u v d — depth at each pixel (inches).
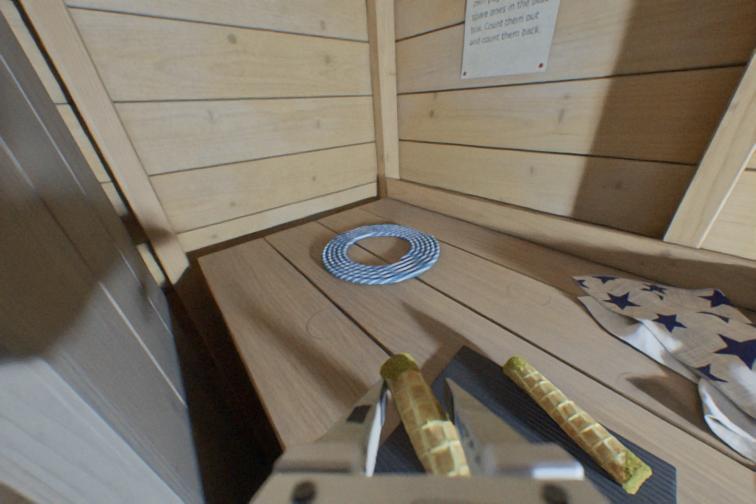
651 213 19.84
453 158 31.17
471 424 4.42
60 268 8.09
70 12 17.30
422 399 6.50
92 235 12.15
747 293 15.07
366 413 4.94
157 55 20.45
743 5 14.21
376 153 37.22
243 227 28.72
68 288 8.03
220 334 28.02
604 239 19.35
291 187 30.77
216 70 23.02
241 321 16.41
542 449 3.33
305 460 3.23
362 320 16.02
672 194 18.67
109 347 8.89
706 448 9.55
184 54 21.40
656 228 19.92
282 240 26.30
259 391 12.27
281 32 25.61
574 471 3.01
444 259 21.77
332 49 28.81
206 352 30.40
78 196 12.69
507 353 13.49
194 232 25.87
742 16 14.34
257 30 24.04
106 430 6.85
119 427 7.36
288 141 28.88
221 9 22.00
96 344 8.15
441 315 16.09
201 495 10.93
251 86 25.06
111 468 7.13
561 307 16.24
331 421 10.95
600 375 12.21
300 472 3.17
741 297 15.30
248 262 22.77
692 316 13.55
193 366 21.46
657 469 8.93
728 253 17.67
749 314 15.07
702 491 8.54
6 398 5.41
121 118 20.27
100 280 10.71
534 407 10.89
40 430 5.92
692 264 16.35
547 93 22.09
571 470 3.01
